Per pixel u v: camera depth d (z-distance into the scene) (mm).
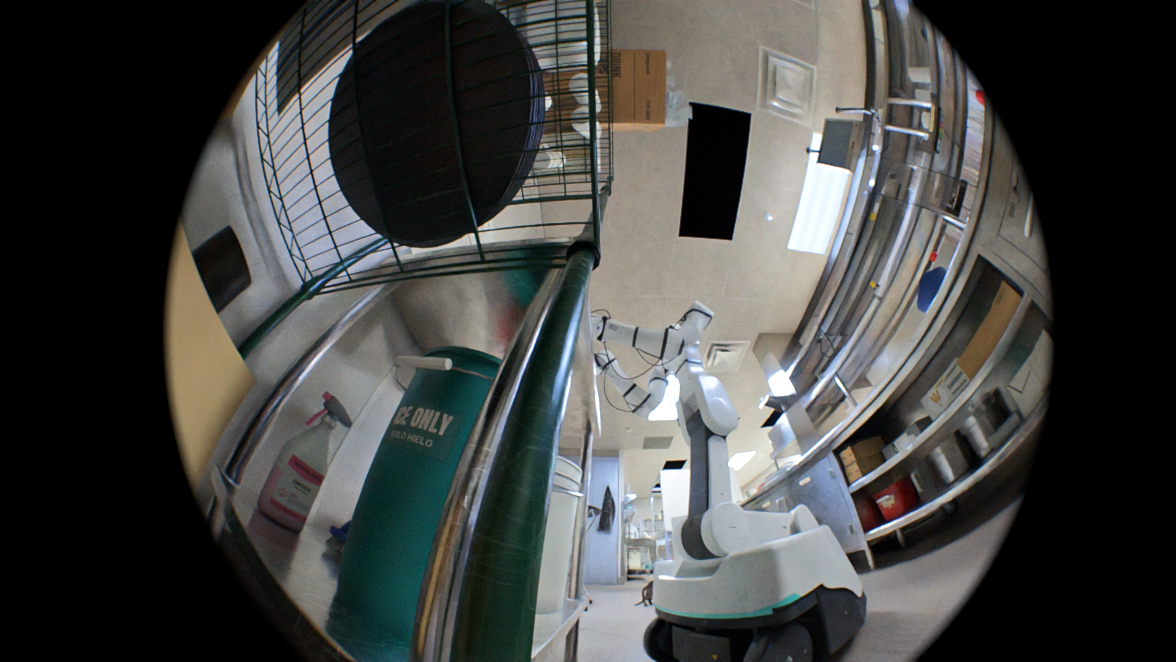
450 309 587
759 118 1365
